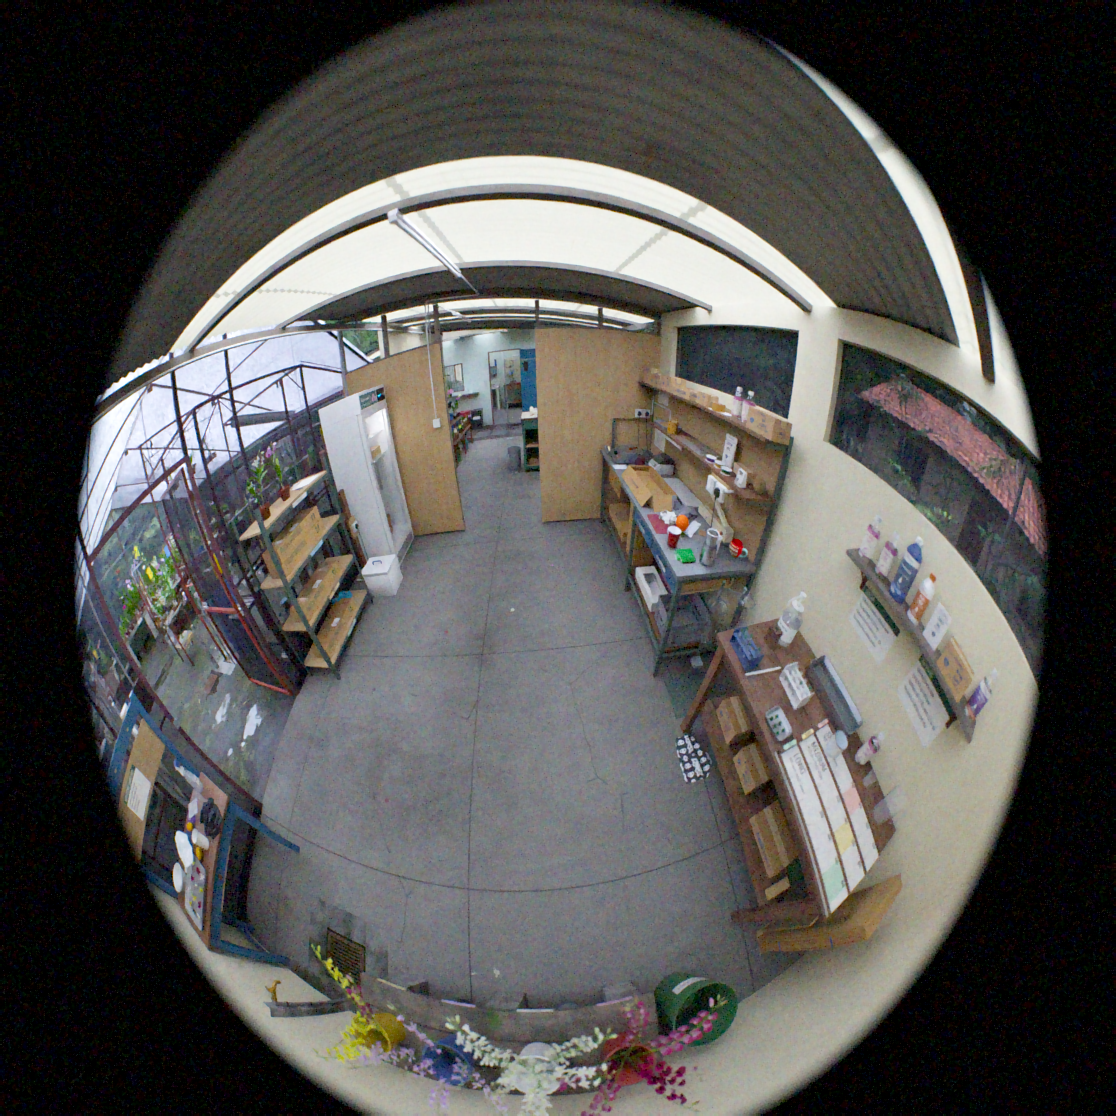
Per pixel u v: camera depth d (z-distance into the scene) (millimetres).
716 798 1396
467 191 554
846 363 724
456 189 538
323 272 830
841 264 358
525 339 7394
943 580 351
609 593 2824
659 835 1296
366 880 962
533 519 3915
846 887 328
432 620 2578
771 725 927
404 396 2713
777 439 1158
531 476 5084
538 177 565
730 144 198
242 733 1324
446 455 3177
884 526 674
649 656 2264
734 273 982
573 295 2401
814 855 486
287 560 1492
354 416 2157
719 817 1303
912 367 336
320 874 862
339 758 1506
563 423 3155
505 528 3761
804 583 1255
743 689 1083
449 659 2260
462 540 3583
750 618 1798
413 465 3169
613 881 1132
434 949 773
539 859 1238
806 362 960
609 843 1295
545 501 3656
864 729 731
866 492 761
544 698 2022
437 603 2746
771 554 1545
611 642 2386
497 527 3787
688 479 2491
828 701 885
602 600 2755
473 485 4905
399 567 2968
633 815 1404
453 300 2643
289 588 1467
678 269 1247
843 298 530
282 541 1453
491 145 357
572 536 3583
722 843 1181
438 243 1050
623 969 749
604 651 2321
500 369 10473
